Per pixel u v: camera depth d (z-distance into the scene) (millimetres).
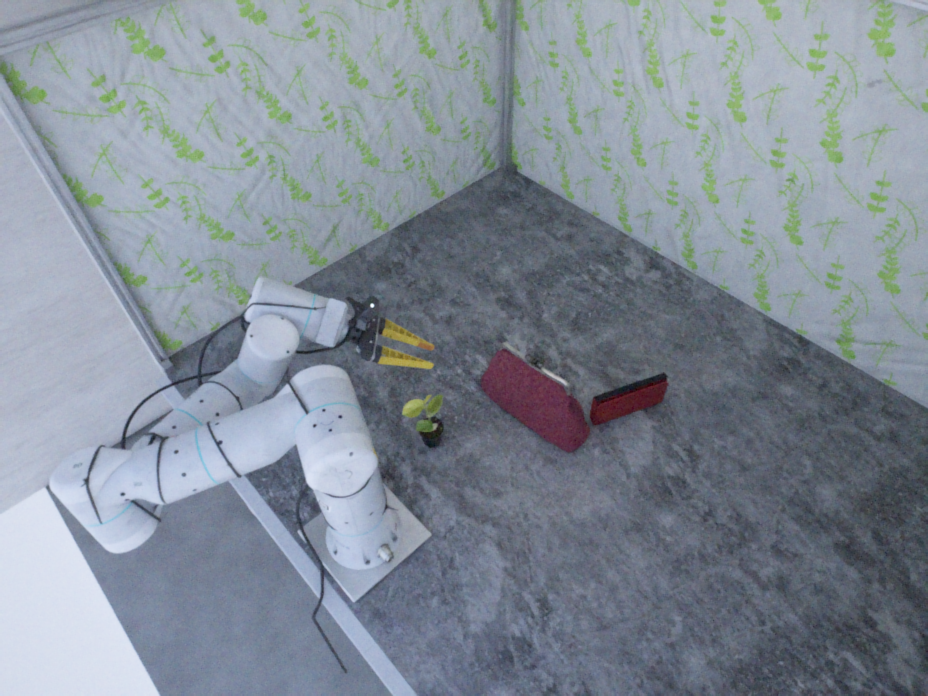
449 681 1193
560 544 1360
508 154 2214
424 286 1878
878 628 1239
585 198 2063
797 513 1395
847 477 1449
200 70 1366
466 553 1352
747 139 1541
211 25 1331
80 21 1152
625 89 1725
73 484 1023
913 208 1348
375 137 1797
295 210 1744
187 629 2079
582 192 2058
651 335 1736
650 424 1551
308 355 1715
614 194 1959
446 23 1749
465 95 1950
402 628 1256
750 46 1420
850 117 1345
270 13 1402
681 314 1785
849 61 1290
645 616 1262
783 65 1389
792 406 1577
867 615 1255
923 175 1301
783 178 1526
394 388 1638
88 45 1200
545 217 2074
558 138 2010
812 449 1498
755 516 1393
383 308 1823
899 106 1267
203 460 1056
